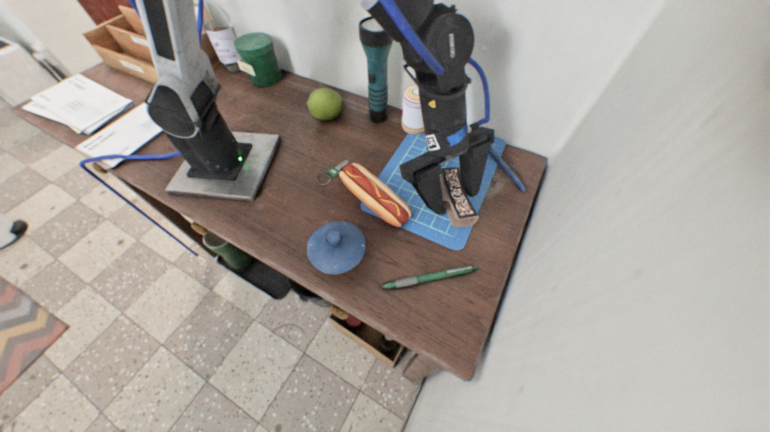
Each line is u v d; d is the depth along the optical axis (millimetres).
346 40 564
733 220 116
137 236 1383
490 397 289
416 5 277
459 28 297
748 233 108
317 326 1140
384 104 553
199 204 483
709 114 160
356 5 502
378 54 464
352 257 372
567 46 396
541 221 412
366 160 531
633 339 139
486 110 413
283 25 614
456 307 382
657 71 257
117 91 667
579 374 168
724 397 91
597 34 371
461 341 359
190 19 328
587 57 394
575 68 410
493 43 439
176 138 445
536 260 349
